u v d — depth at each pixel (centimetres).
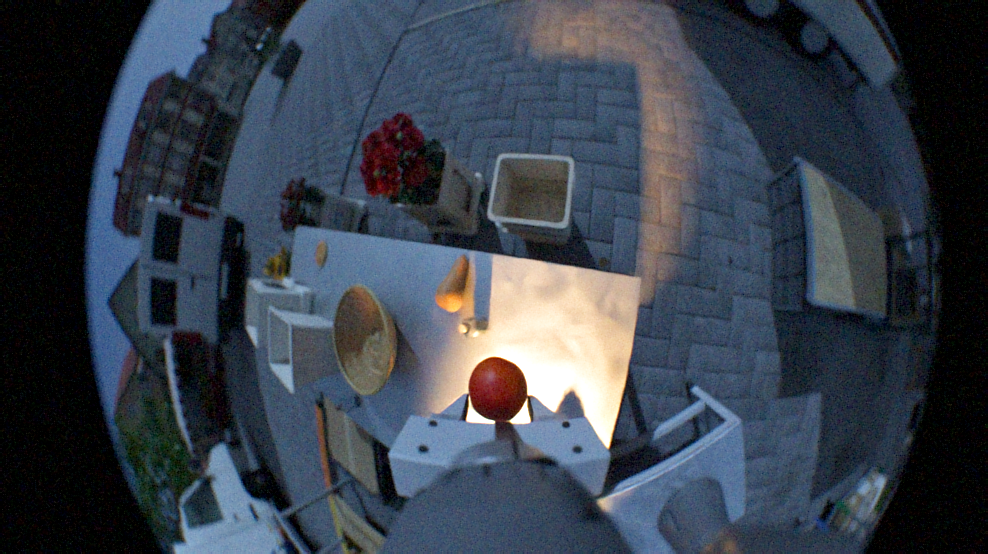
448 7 153.1
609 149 103.0
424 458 11.0
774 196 70.4
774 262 71.5
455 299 52.8
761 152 77.2
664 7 98.7
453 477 7.1
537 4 125.9
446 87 135.3
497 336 54.8
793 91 64.5
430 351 59.3
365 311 65.3
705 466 43.0
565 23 117.4
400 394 60.9
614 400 46.1
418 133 66.5
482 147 121.4
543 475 8.0
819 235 40.5
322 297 75.7
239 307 255.5
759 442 62.7
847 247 31.4
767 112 74.9
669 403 83.9
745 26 76.8
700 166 89.2
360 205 136.9
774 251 71.7
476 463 7.9
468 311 57.4
